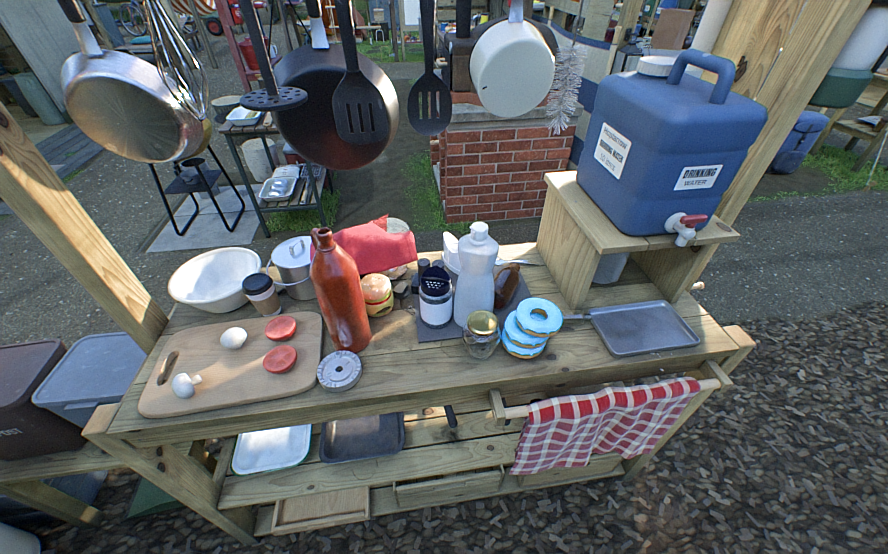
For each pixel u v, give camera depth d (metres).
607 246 0.707
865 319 1.976
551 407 0.759
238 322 0.847
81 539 1.239
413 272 1.004
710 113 0.576
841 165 3.361
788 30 0.793
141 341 0.821
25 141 0.577
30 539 1.185
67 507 1.159
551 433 0.820
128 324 0.782
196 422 0.688
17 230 2.620
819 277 2.233
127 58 0.569
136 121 0.611
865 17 0.600
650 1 7.610
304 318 0.856
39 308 2.045
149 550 1.216
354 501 1.250
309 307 0.905
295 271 0.854
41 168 0.599
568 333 0.843
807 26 0.624
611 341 0.823
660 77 0.696
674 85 0.671
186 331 0.827
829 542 1.231
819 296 2.110
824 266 2.311
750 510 1.302
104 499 1.330
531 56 0.609
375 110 0.566
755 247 2.460
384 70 6.164
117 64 0.562
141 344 0.827
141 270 2.288
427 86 0.557
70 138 3.887
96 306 2.056
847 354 1.805
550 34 2.116
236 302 0.864
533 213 2.709
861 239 2.527
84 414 0.908
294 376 0.739
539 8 6.440
